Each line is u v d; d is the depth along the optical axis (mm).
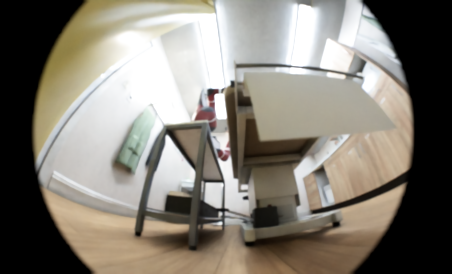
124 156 986
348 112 232
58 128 387
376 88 657
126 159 1000
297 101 271
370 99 260
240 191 1824
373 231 129
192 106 2869
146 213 437
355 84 322
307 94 287
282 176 885
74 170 488
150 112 1473
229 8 1307
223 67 2120
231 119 655
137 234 372
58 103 66
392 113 503
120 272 89
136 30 81
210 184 2707
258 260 244
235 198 2453
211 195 2544
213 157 1114
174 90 2298
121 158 952
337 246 174
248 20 1443
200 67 2117
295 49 1688
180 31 1572
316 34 1417
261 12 1319
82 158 574
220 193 2556
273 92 301
